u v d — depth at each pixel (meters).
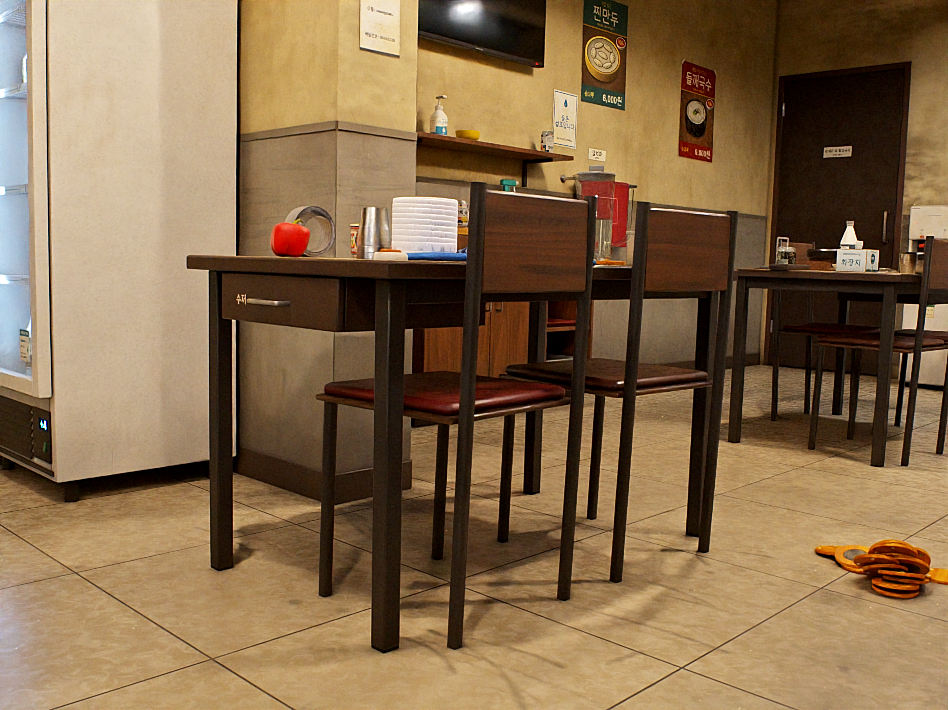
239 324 2.984
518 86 4.704
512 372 2.307
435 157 4.337
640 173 5.553
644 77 5.492
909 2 5.968
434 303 1.701
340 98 2.574
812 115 6.476
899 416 4.279
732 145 6.314
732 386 3.772
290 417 2.811
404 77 2.734
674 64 5.711
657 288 2.043
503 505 2.355
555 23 4.865
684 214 2.084
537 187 4.883
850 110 6.285
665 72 5.648
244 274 1.882
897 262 6.128
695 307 6.150
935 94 5.895
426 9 4.084
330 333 2.645
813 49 6.442
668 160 5.759
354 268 1.615
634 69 5.412
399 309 1.628
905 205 6.072
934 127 5.913
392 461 1.649
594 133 5.193
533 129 4.817
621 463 2.058
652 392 2.129
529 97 4.772
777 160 6.678
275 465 2.869
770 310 6.789
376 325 1.637
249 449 2.986
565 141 5.011
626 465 2.053
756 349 6.837
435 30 4.135
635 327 2.010
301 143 2.691
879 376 3.359
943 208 5.529
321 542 1.944
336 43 2.555
